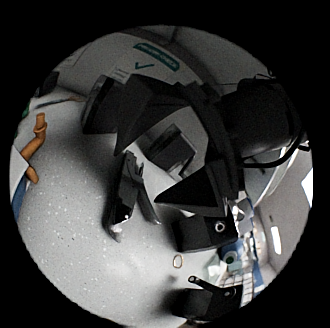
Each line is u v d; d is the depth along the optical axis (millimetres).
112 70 105
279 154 85
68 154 76
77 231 50
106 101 88
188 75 147
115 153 79
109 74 115
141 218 123
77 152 91
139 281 54
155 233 123
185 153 219
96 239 62
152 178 201
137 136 80
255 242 1628
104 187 106
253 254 1276
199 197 73
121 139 59
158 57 91
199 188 82
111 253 63
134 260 74
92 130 119
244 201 319
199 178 94
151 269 76
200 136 334
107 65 79
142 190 133
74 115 99
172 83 177
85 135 113
